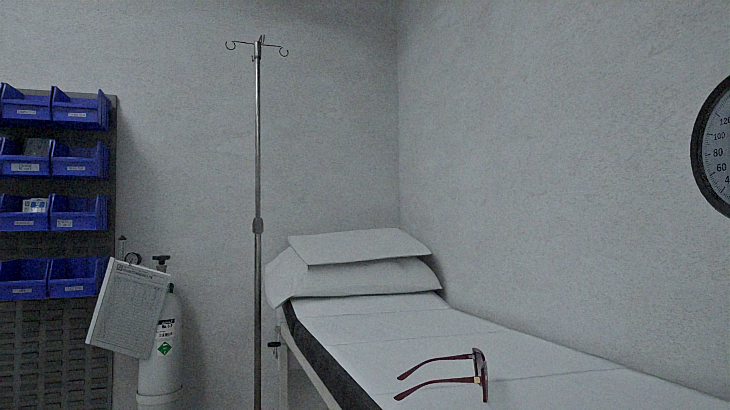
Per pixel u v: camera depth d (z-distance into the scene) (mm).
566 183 1219
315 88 2221
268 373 2098
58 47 1933
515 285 1422
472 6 1667
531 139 1354
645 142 999
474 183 1647
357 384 918
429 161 1990
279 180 2153
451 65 1810
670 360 944
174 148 2036
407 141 2216
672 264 940
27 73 1898
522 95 1394
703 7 886
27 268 1836
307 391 2142
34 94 1883
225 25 2121
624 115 1050
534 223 1339
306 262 1699
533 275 1343
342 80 2260
